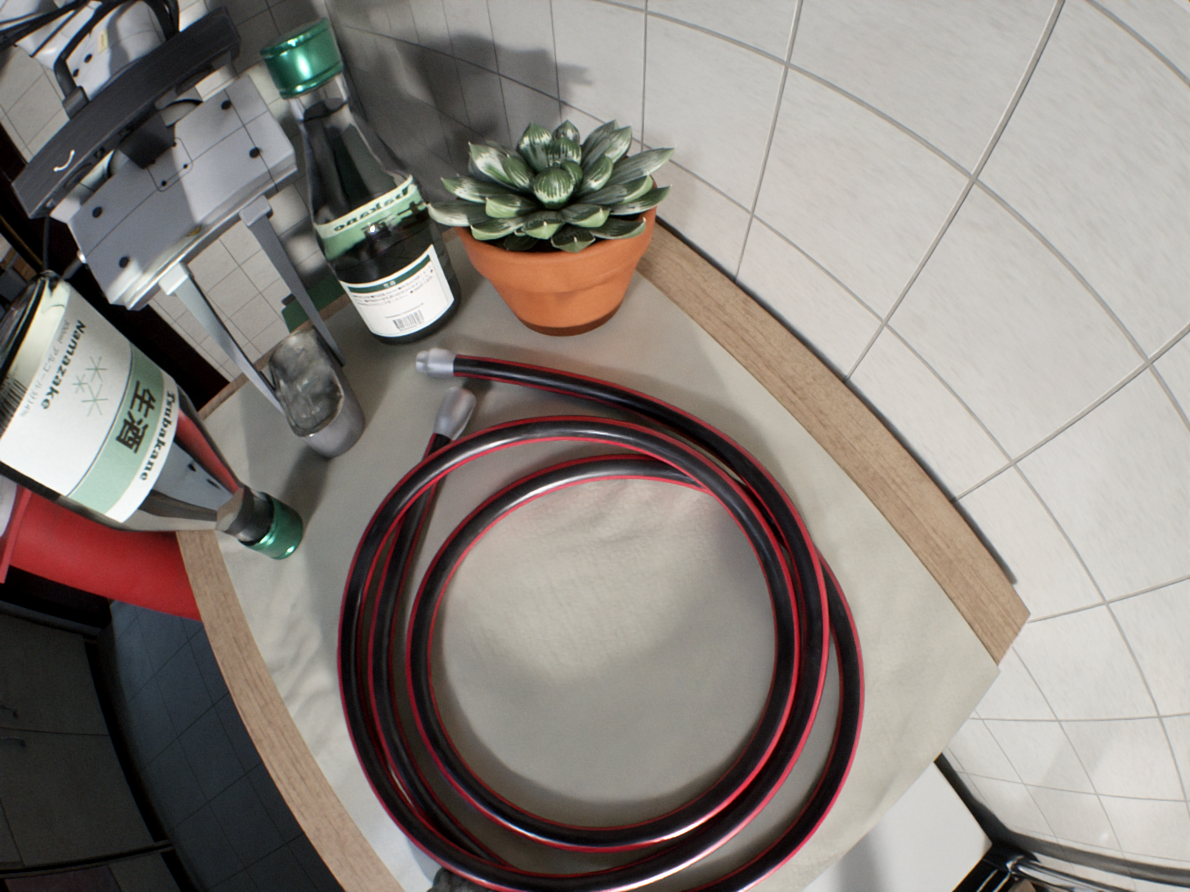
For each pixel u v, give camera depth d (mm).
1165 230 70
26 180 62
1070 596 197
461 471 253
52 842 433
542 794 201
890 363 239
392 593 221
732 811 189
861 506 244
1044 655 235
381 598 219
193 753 1008
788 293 273
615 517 244
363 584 220
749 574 234
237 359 223
